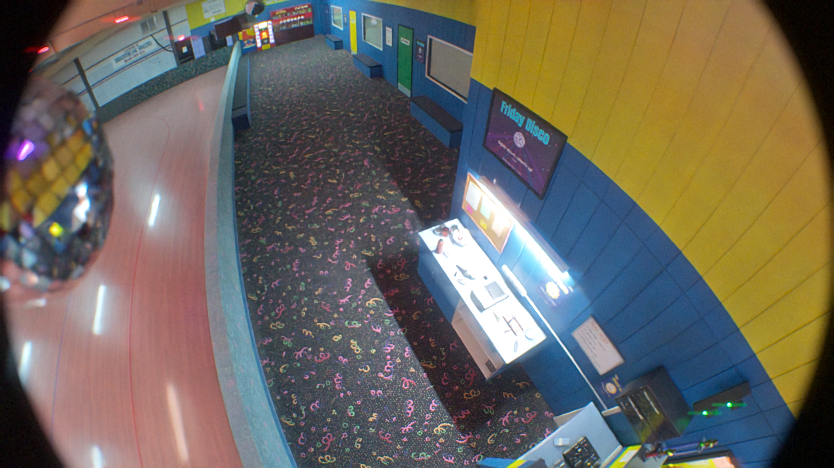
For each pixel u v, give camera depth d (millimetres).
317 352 3380
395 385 3187
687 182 1078
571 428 2059
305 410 2898
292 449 2570
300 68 9776
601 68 1299
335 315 3720
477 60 2238
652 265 1439
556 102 1734
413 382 3219
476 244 3396
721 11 530
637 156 1331
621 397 1608
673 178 1154
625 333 1758
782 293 630
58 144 177
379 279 4101
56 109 170
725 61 634
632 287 1628
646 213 1394
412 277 4143
